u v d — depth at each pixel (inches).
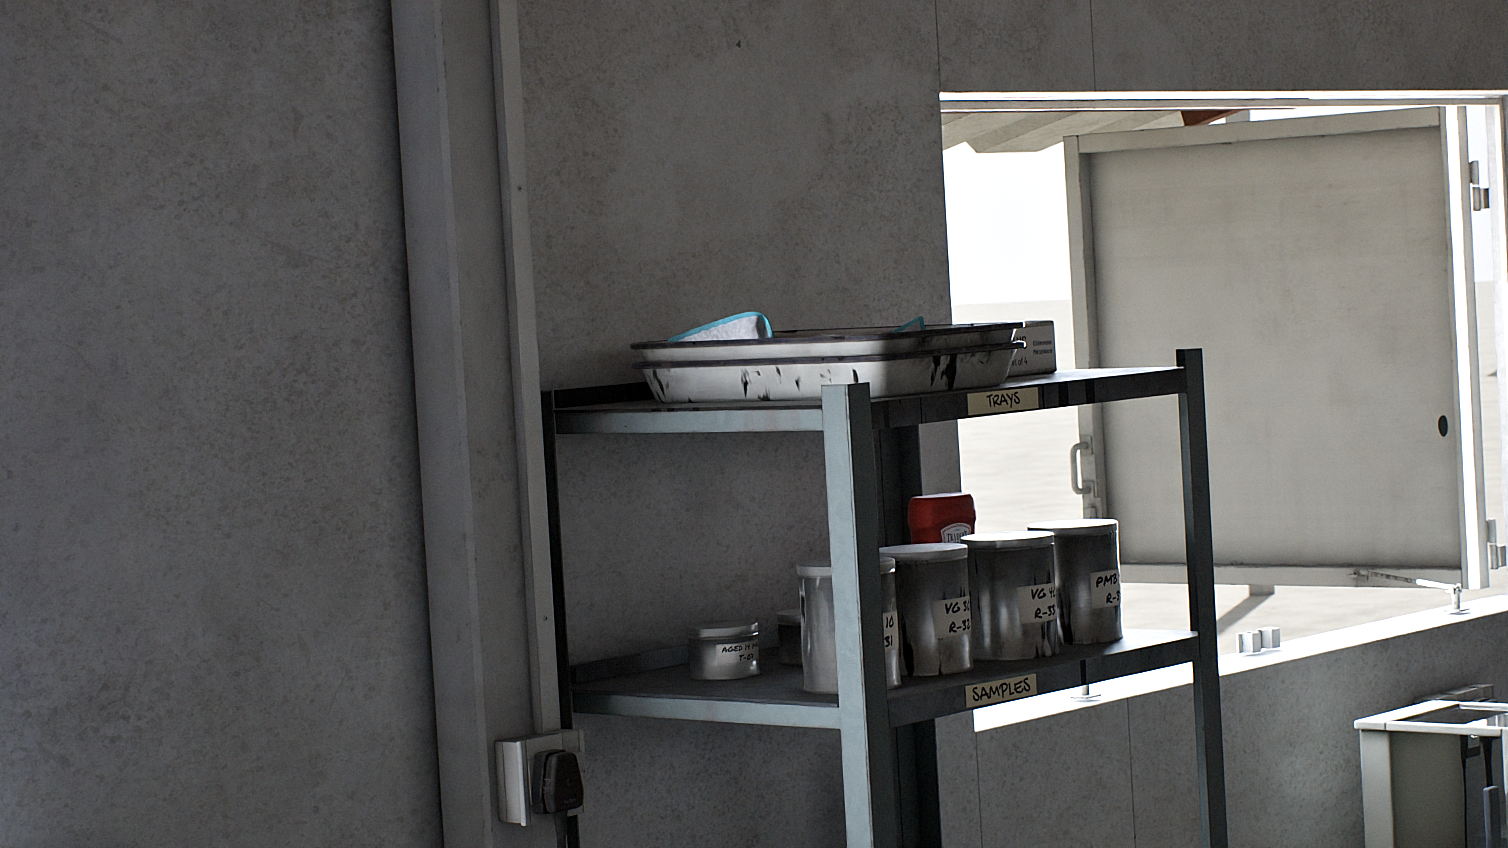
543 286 147.91
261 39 136.36
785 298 159.67
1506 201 215.99
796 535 160.06
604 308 150.70
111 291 130.71
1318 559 226.09
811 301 161.04
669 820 153.42
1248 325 228.15
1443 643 203.29
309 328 138.05
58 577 128.72
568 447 148.93
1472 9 206.64
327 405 138.71
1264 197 226.66
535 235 147.59
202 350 133.96
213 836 134.09
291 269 137.38
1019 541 146.83
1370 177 221.57
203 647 133.83
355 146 139.99
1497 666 207.96
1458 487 217.85
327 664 138.55
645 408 141.99
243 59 135.66
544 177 148.03
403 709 141.60
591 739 149.78
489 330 141.13
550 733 142.06
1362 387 223.07
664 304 153.56
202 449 133.90
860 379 138.18
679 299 154.29
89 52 130.07
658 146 153.38
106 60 130.66
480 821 141.00
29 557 127.75
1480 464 217.66
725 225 156.64
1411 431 221.04
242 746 135.23
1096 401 146.84
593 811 149.83
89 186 130.00
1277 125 224.24
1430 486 220.47
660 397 145.70
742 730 157.11
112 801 130.47
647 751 152.41
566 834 140.50
